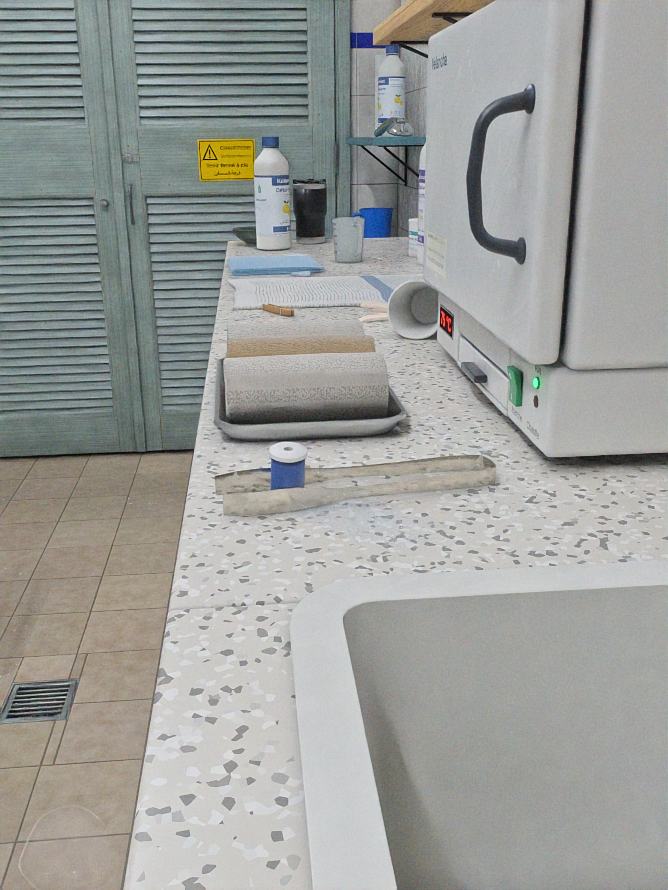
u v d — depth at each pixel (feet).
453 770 1.805
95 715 6.173
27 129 9.913
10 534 9.034
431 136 3.275
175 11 9.710
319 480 2.280
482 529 2.018
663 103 2.045
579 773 1.836
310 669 1.460
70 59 9.757
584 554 1.892
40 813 5.278
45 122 9.951
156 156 10.133
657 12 1.979
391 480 2.312
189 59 9.866
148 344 10.837
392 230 10.656
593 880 1.920
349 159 10.282
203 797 1.206
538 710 1.783
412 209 9.644
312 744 1.279
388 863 1.068
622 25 1.981
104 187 10.190
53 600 7.725
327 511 2.125
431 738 1.778
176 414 11.165
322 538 1.982
